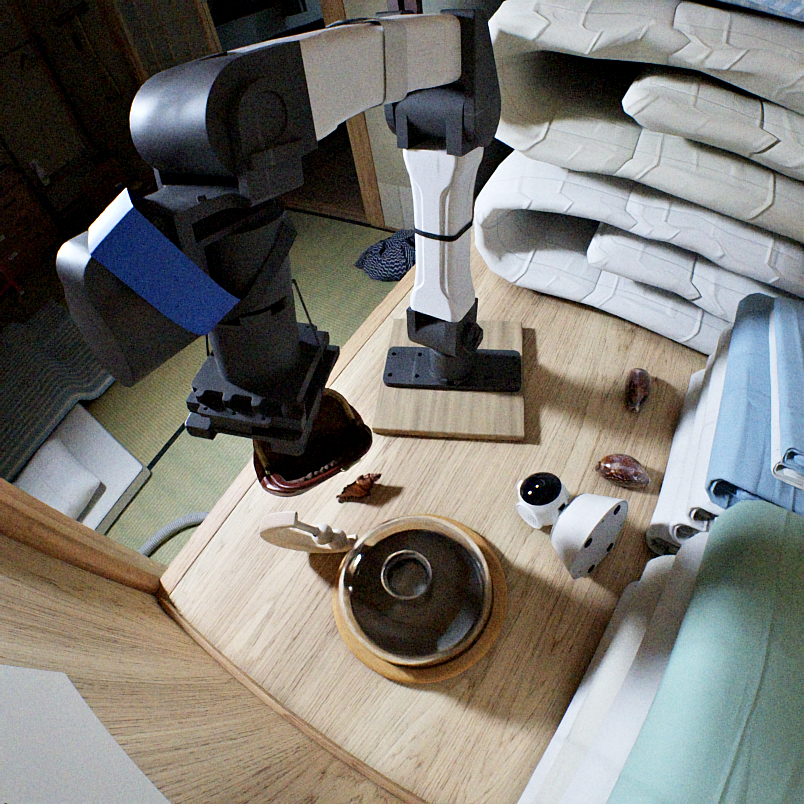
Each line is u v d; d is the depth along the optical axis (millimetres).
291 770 289
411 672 423
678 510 410
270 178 179
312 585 507
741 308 426
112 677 247
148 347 171
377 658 436
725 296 512
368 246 2158
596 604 449
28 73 2381
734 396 352
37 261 2862
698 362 615
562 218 744
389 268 1939
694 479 384
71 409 1709
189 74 148
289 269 239
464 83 297
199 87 142
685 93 363
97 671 239
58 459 1404
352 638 452
